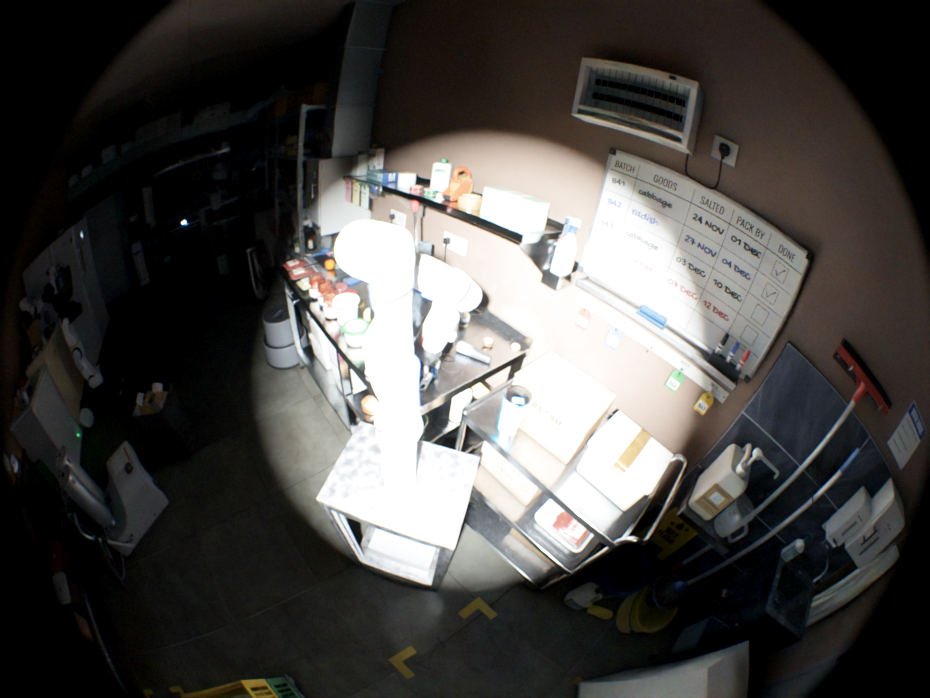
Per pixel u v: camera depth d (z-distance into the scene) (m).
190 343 2.350
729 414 0.872
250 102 2.791
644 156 0.774
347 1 0.811
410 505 0.881
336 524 0.950
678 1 0.254
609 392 1.055
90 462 1.050
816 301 0.501
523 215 1.021
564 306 1.282
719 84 0.421
